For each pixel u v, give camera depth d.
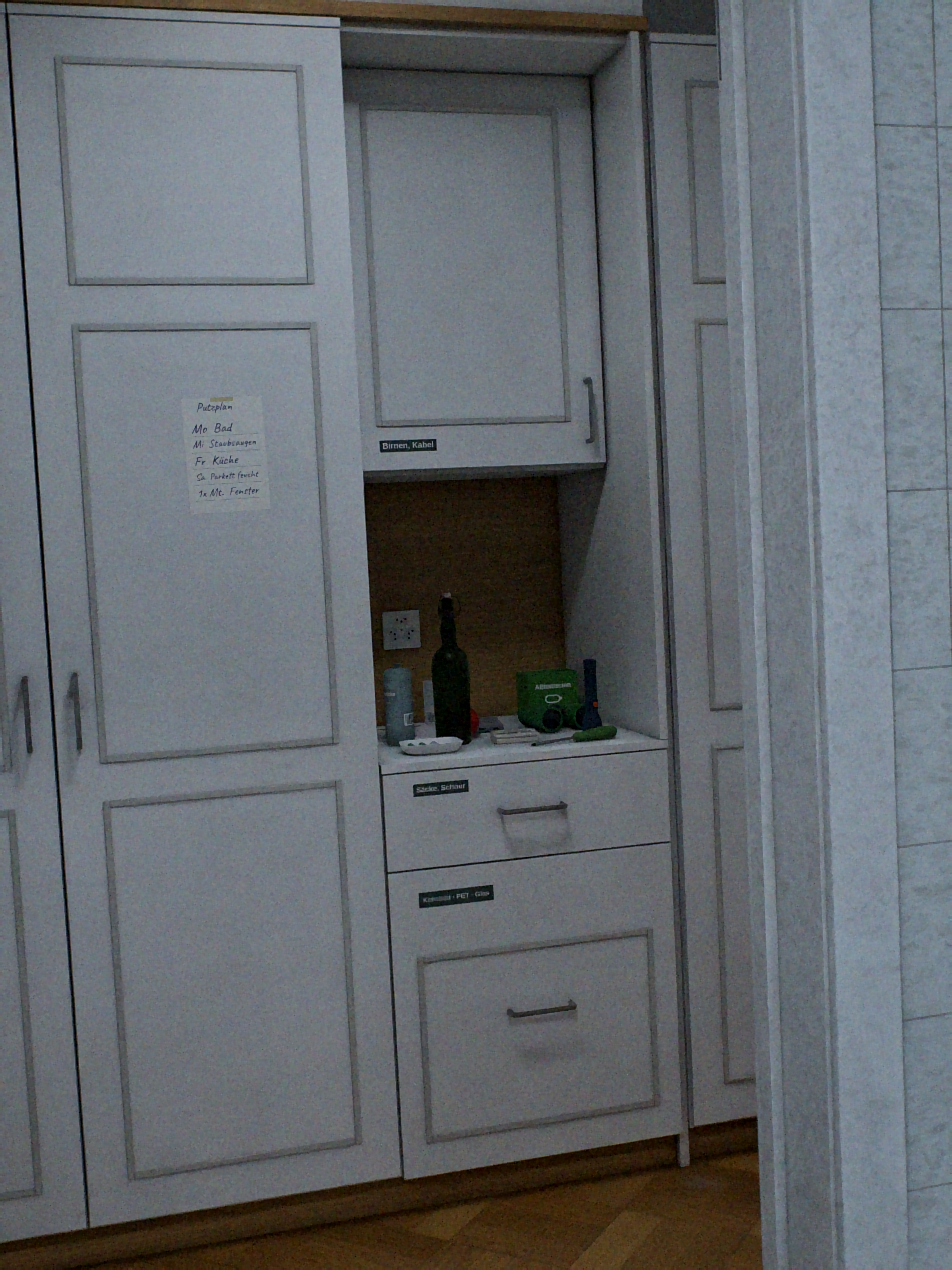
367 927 2.734
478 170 2.944
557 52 2.842
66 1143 2.605
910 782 1.204
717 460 2.881
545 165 2.981
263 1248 2.700
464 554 3.336
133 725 2.601
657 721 2.879
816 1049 1.213
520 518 3.367
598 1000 2.866
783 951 1.261
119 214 2.553
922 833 1.209
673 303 2.841
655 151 2.816
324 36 2.633
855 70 1.146
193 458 2.607
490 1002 2.806
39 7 2.500
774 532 1.228
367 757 2.718
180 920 2.640
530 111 2.964
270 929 2.685
